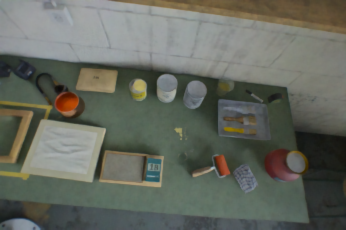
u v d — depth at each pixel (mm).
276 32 820
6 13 830
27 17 845
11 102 1004
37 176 882
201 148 1007
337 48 874
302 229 1664
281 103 1158
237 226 1628
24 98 1020
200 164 974
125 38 929
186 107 1088
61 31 913
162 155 974
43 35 948
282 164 919
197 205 900
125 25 852
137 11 777
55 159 892
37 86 1041
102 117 1020
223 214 895
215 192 929
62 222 1520
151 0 467
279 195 951
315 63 985
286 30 805
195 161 978
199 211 891
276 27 795
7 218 1493
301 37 833
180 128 1038
